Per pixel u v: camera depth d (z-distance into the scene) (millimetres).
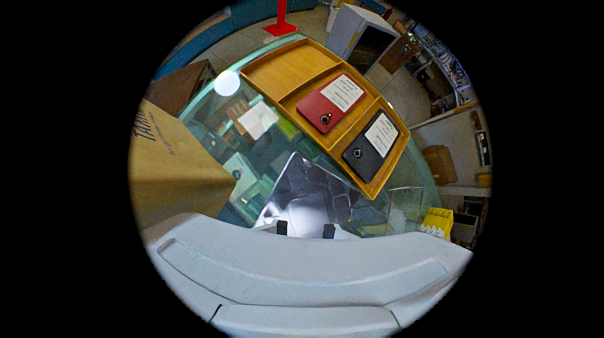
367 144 219
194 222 55
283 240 65
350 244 65
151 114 64
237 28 1010
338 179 170
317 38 1308
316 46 217
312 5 1219
